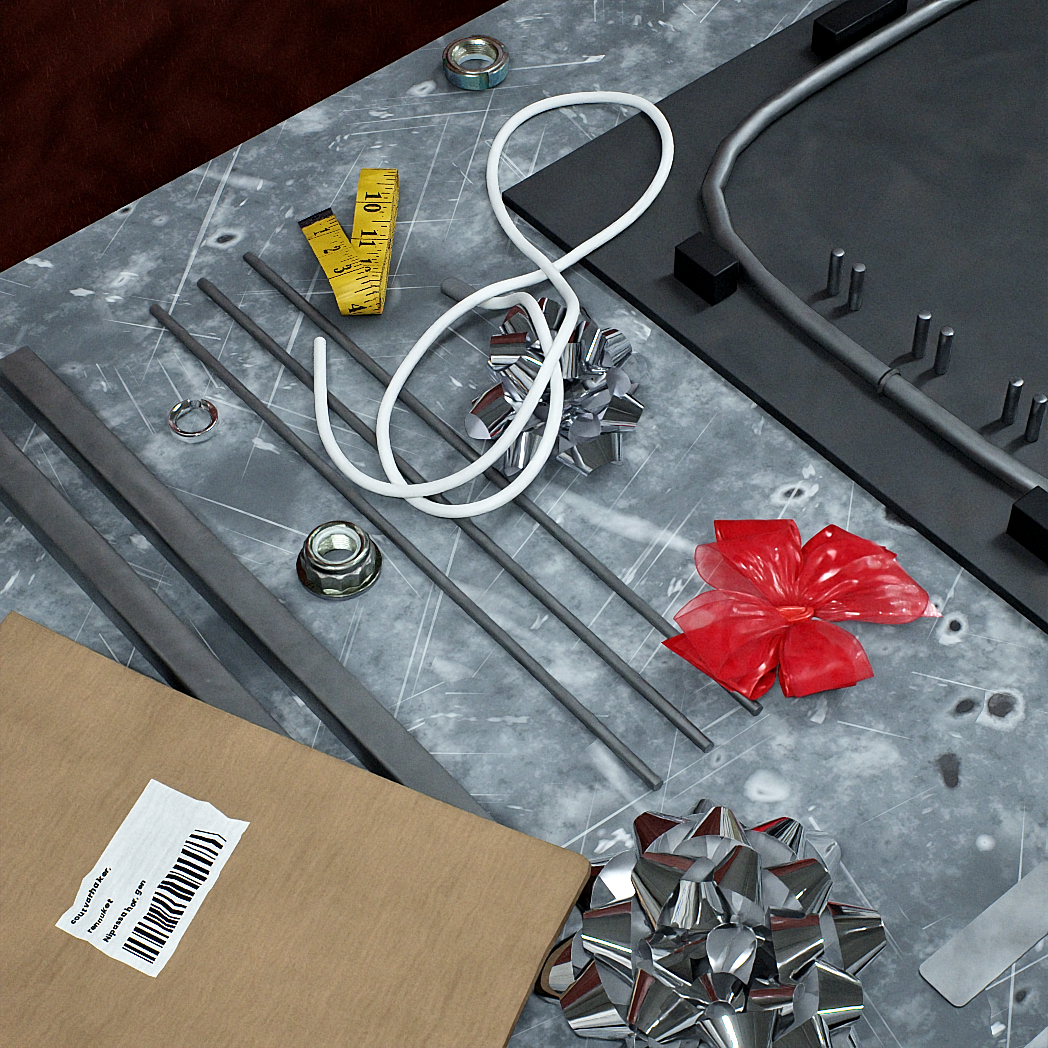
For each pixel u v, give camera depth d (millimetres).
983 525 1040
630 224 1174
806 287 1144
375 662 1006
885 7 1259
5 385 1109
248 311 1152
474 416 1075
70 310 1155
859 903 921
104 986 896
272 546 1051
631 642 1010
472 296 1124
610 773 965
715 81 1252
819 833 909
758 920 882
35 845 930
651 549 1045
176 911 913
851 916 872
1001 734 974
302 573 1035
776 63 1261
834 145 1215
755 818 949
